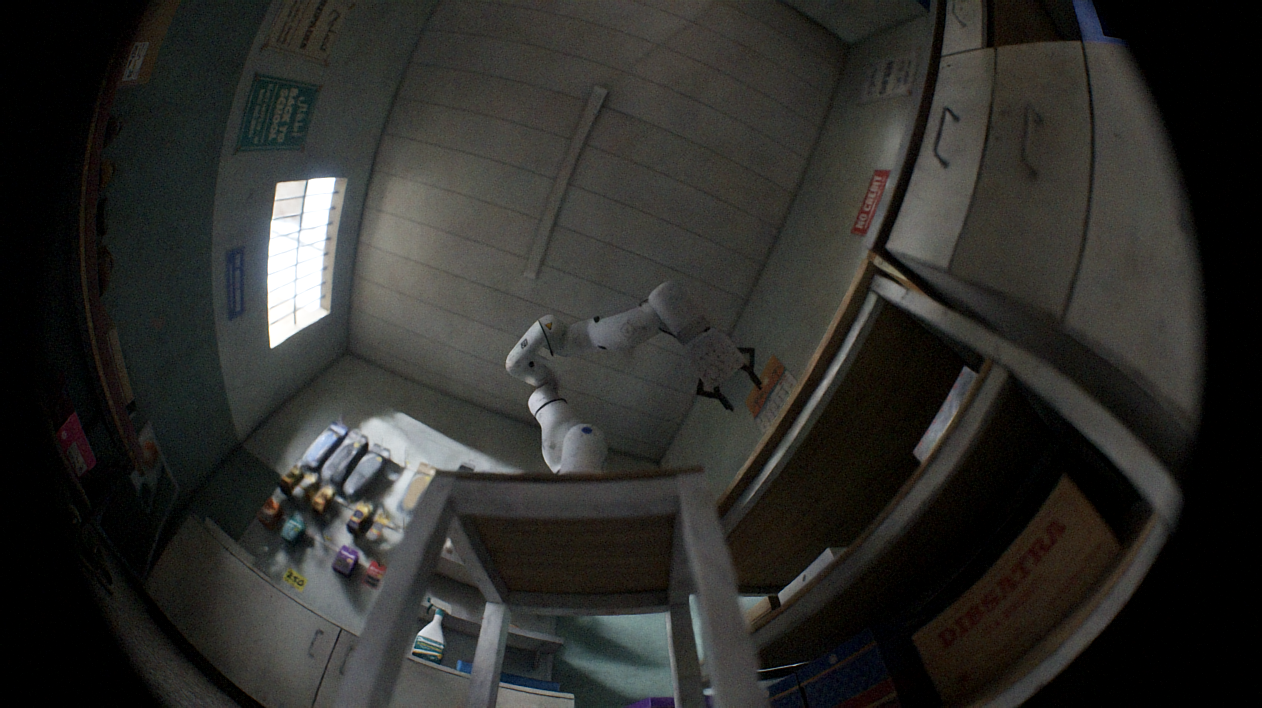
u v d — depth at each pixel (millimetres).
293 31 637
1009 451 341
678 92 1754
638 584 582
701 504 414
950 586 483
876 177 1256
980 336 292
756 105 1774
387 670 198
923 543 404
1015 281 237
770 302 1963
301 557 951
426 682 615
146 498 350
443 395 2442
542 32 1575
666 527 512
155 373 537
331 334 2028
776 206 2019
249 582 518
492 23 1522
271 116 820
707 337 756
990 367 269
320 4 662
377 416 1959
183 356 713
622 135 1855
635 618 1460
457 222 2013
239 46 425
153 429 511
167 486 513
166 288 558
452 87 1677
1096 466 202
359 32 1022
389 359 2354
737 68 1682
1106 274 103
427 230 2019
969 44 255
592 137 1855
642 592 591
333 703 383
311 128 1121
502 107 1757
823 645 566
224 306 949
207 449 887
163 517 430
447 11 1446
